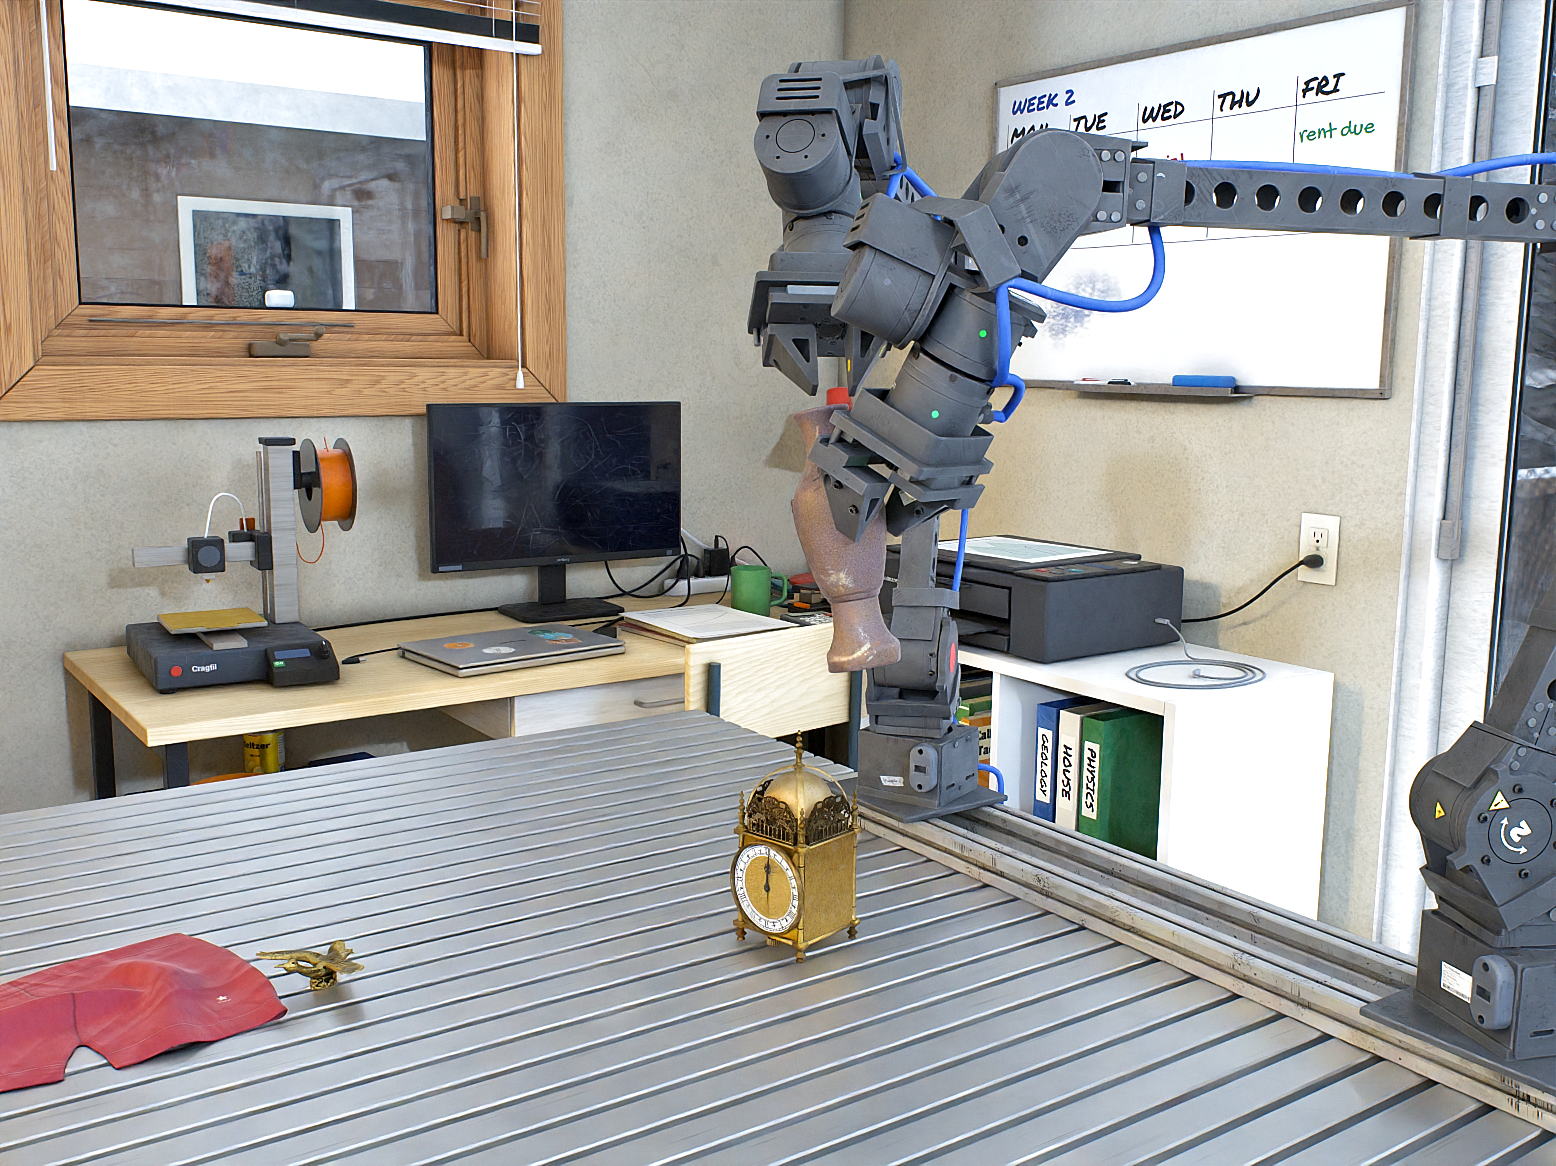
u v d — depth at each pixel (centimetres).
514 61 276.7
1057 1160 88.2
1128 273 265.3
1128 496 270.9
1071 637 233.3
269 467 238.3
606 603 294.5
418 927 122.8
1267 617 248.1
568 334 297.3
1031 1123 92.4
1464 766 95.4
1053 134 82.4
